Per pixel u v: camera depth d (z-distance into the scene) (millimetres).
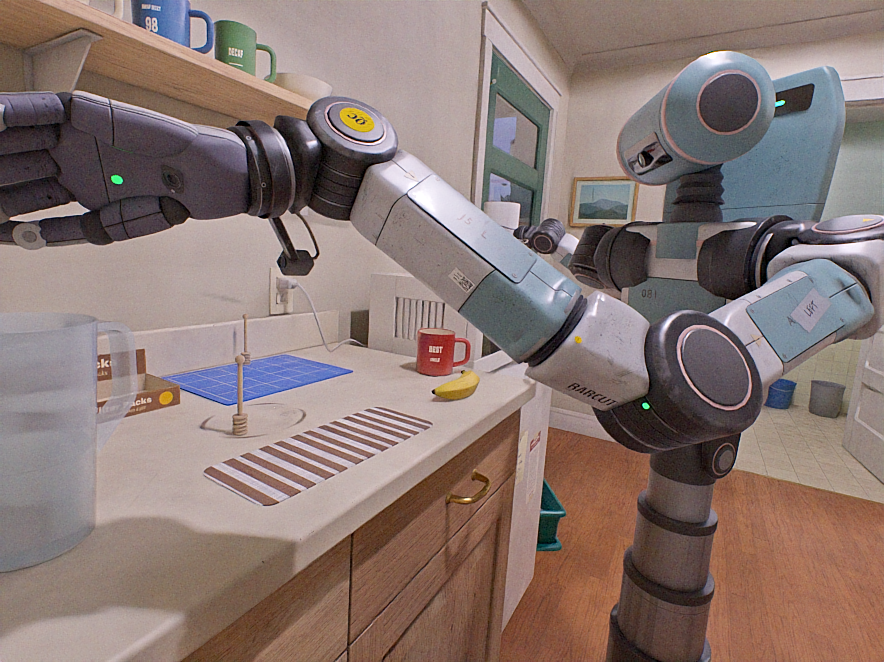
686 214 671
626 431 369
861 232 488
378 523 580
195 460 557
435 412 776
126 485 492
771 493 2476
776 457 2967
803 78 630
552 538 1892
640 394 336
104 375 736
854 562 1919
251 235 1052
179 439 612
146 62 693
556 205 3059
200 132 281
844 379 4000
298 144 314
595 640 1442
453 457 692
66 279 757
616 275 778
